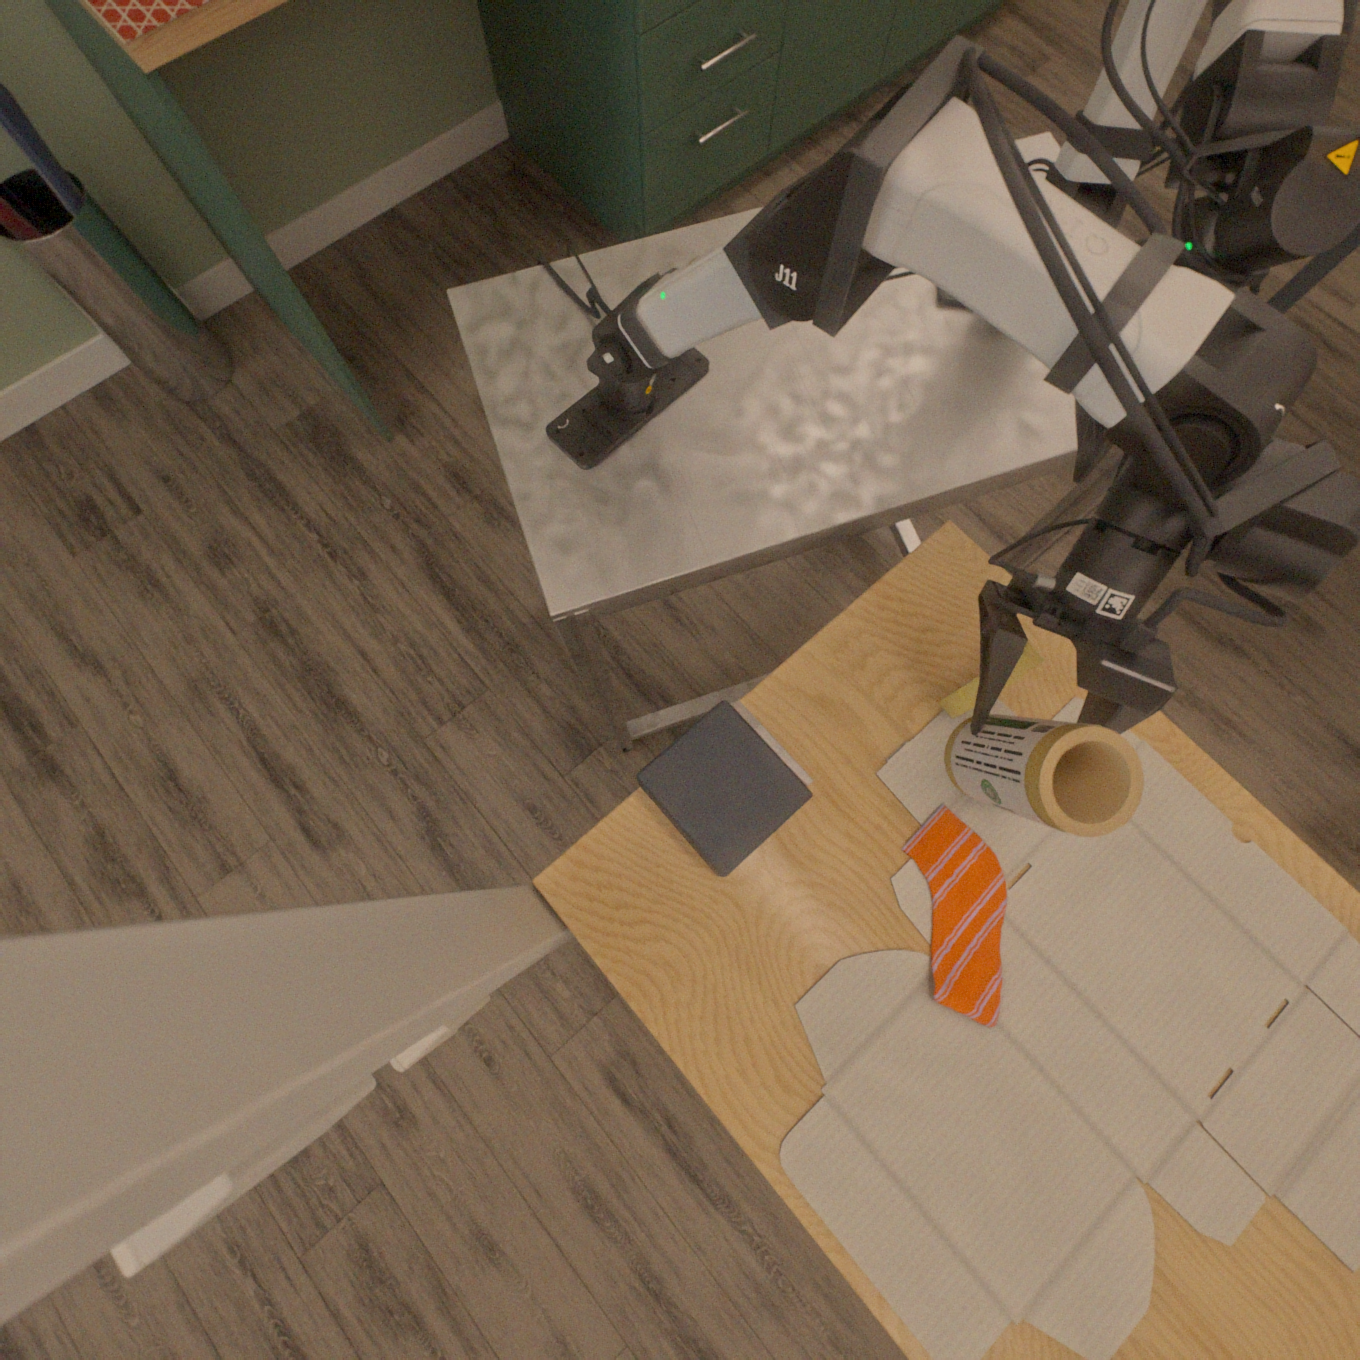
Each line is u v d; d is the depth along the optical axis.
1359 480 0.361
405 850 1.485
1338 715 1.592
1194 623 1.652
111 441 1.761
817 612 1.650
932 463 0.751
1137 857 0.658
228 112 1.581
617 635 1.628
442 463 1.753
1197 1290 0.564
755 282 0.446
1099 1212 0.576
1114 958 0.632
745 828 0.591
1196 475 0.338
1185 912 0.644
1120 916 0.642
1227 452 0.339
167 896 1.454
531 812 1.511
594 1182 1.317
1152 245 0.339
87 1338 1.241
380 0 1.617
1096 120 0.629
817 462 0.749
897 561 1.690
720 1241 1.292
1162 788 0.676
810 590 1.666
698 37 1.495
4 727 1.551
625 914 0.641
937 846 0.656
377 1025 0.243
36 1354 1.234
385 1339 1.245
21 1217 0.110
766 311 0.476
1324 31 0.442
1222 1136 0.593
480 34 1.816
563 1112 1.349
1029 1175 0.583
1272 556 0.382
